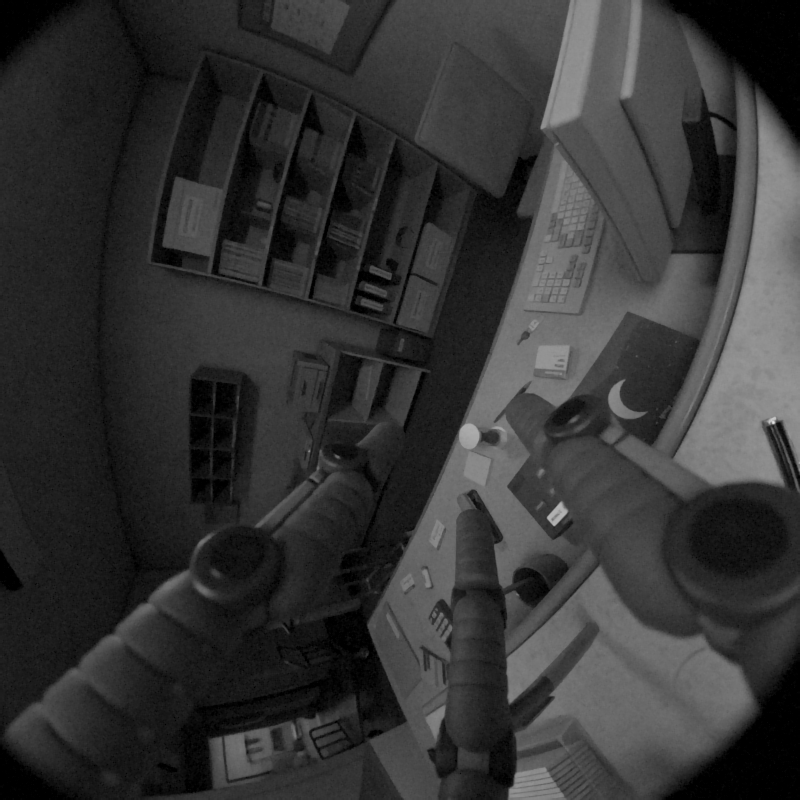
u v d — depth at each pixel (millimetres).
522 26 458
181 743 2163
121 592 1643
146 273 1323
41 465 885
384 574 2198
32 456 823
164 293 1415
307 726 3882
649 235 204
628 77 101
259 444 2104
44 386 891
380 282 1835
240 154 1108
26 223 578
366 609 2401
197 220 1105
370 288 1646
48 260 763
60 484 1032
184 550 2189
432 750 525
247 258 1294
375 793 641
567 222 441
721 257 220
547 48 504
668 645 91
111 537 1590
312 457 1803
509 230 1378
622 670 108
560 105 123
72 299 1000
